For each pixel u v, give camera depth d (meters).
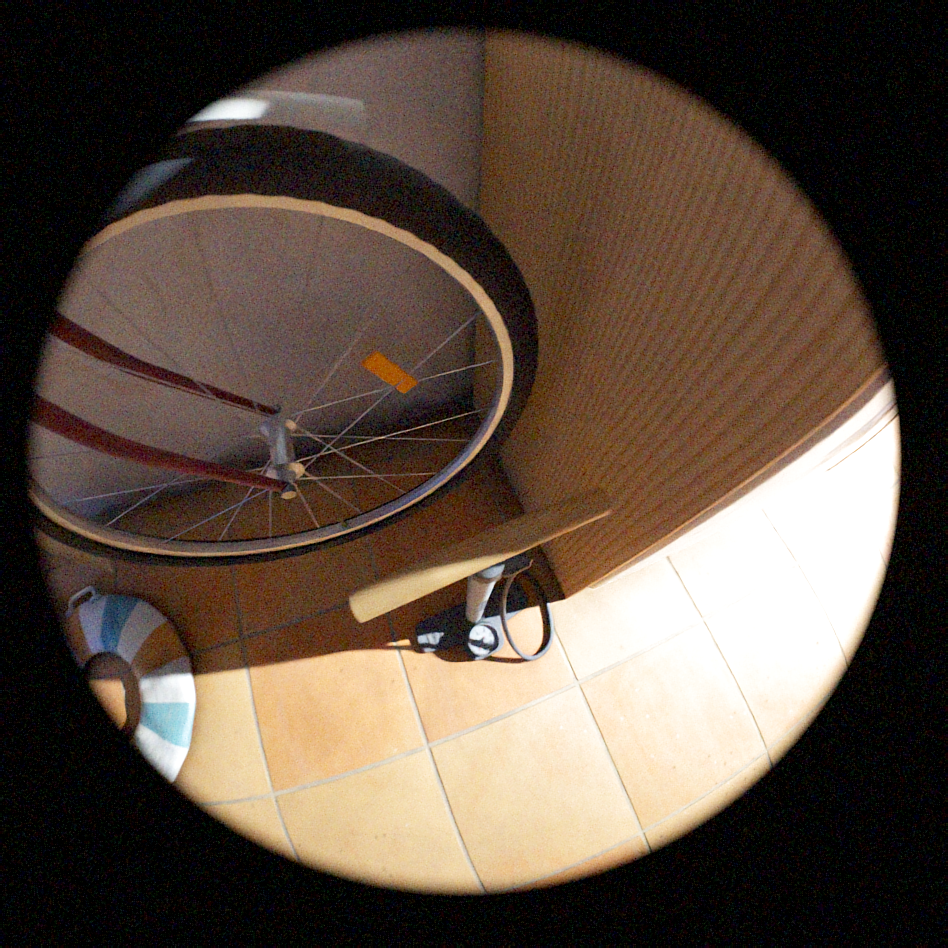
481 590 0.420
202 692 0.722
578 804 0.633
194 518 0.913
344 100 0.189
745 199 0.208
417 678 0.749
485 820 0.623
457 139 0.512
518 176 0.455
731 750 0.661
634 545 0.484
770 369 0.237
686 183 0.245
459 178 0.565
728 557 0.863
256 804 0.621
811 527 0.893
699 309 0.278
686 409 0.327
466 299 0.782
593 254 0.377
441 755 0.680
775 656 0.748
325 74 0.384
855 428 0.288
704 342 0.285
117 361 0.310
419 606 0.818
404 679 0.748
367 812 0.628
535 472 0.757
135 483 0.863
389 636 0.788
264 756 0.670
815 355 0.203
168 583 0.832
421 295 0.735
